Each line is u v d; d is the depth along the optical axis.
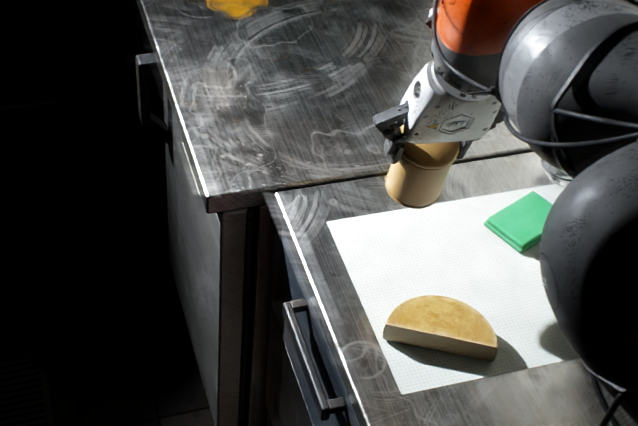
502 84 0.866
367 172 1.536
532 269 1.414
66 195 2.599
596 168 0.684
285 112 1.622
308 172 1.526
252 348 1.743
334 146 1.572
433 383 1.267
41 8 2.774
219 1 1.828
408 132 1.184
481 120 1.183
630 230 0.637
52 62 2.612
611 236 0.641
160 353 2.268
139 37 3.012
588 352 0.685
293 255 1.438
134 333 2.303
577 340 0.687
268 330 1.721
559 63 0.796
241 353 1.748
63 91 2.482
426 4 1.866
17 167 2.659
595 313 0.658
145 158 2.716
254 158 1.540
